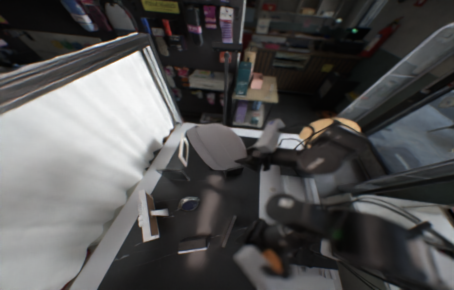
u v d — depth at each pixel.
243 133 1.058
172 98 0.850
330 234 0.172
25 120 0.318
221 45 0.541
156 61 0.641
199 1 1.083
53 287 0.447
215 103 2.035
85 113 0.447
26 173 0.340
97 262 0.532
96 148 0.499
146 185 0.743
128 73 0.566
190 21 1.112
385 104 1.737
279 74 2.662
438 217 1.040
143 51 0.622
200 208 0.682
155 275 0.517
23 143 0.325
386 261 0.142
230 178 0.800
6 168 0.308
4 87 0.251
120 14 1.129
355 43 2.235
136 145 0.700
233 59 1.444
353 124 1.816
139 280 0.506
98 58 0.396
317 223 0.170
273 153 0.294
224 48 0.547
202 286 0.506
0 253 0.324
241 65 1.288
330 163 0.198
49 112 0.363
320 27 3.217
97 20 1.184
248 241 0.237
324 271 0.526
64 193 0.420
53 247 0.432
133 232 0.601
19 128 0.312
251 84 1.622
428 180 0.709
